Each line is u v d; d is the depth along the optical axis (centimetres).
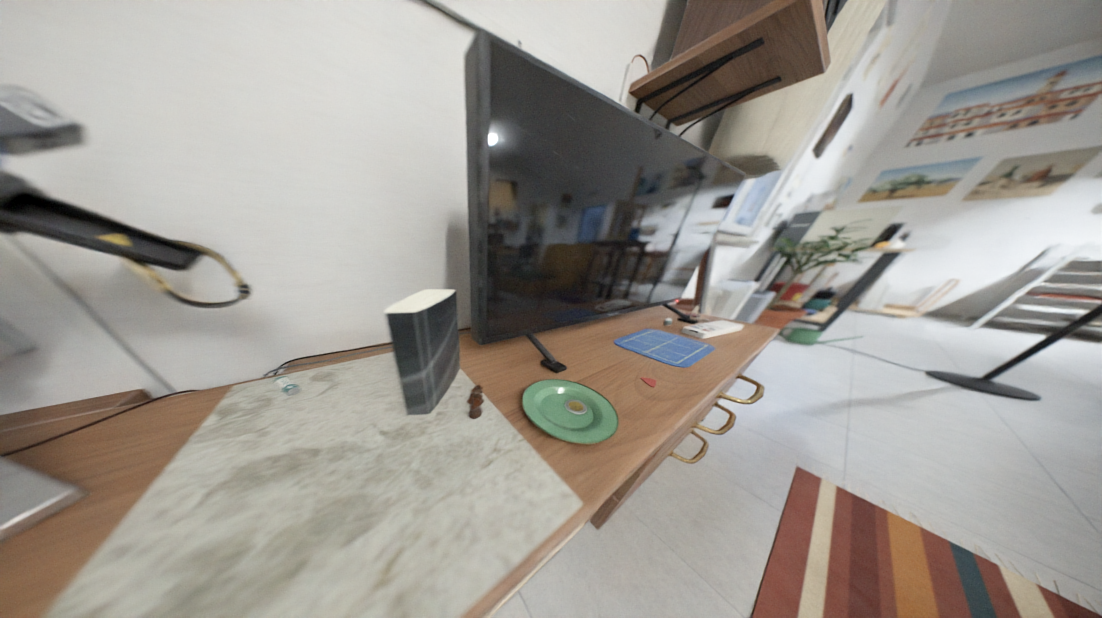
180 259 18.7
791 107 50.7
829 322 155.7
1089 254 169.7
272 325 33.8
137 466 19.0
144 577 12.7
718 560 45.3
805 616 38.3
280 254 30.6
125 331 26.6
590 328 53.9
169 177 23.3
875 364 126.4
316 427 23.3
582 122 25.9
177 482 17.7
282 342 35.4
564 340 46.6
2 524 14.1
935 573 43.7
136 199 22.9
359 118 28.5
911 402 94.5
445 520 15.5
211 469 18.8
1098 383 110.8
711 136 70.0
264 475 18.4
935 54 168.0
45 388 25.4
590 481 18.4
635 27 41.6
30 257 21.1
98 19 18.3
